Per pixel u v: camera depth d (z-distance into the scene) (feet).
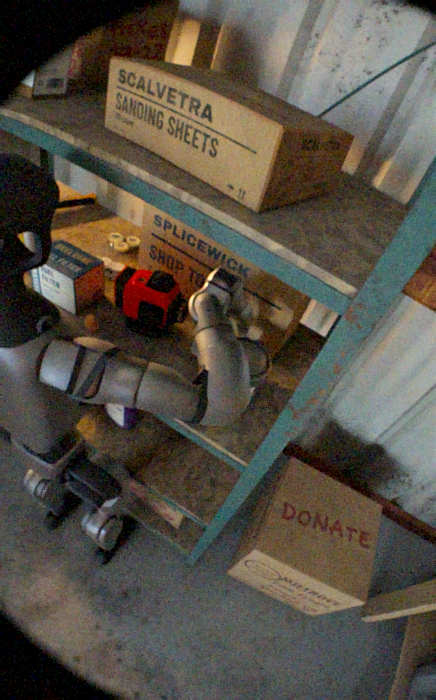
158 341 2.457
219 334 1.545
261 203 1.226
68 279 2.135
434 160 2.091
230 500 2.380
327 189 1.734
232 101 1.069
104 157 1.224
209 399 1.440
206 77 1.334
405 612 3.548
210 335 1.541
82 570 3.522
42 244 1.154
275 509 3.514
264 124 1.054
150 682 2.985
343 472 5.692
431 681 2.729
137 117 1.273
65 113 1.390
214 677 3.240
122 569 3.695
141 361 1.406
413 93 2.513
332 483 3.970
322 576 3.186
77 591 3.355
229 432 2.152
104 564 3.624
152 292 2.187
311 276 1.153
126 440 3.178
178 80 1.106
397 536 5.274
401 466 4.880
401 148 2.718
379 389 4.266
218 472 3.298
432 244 0.921
